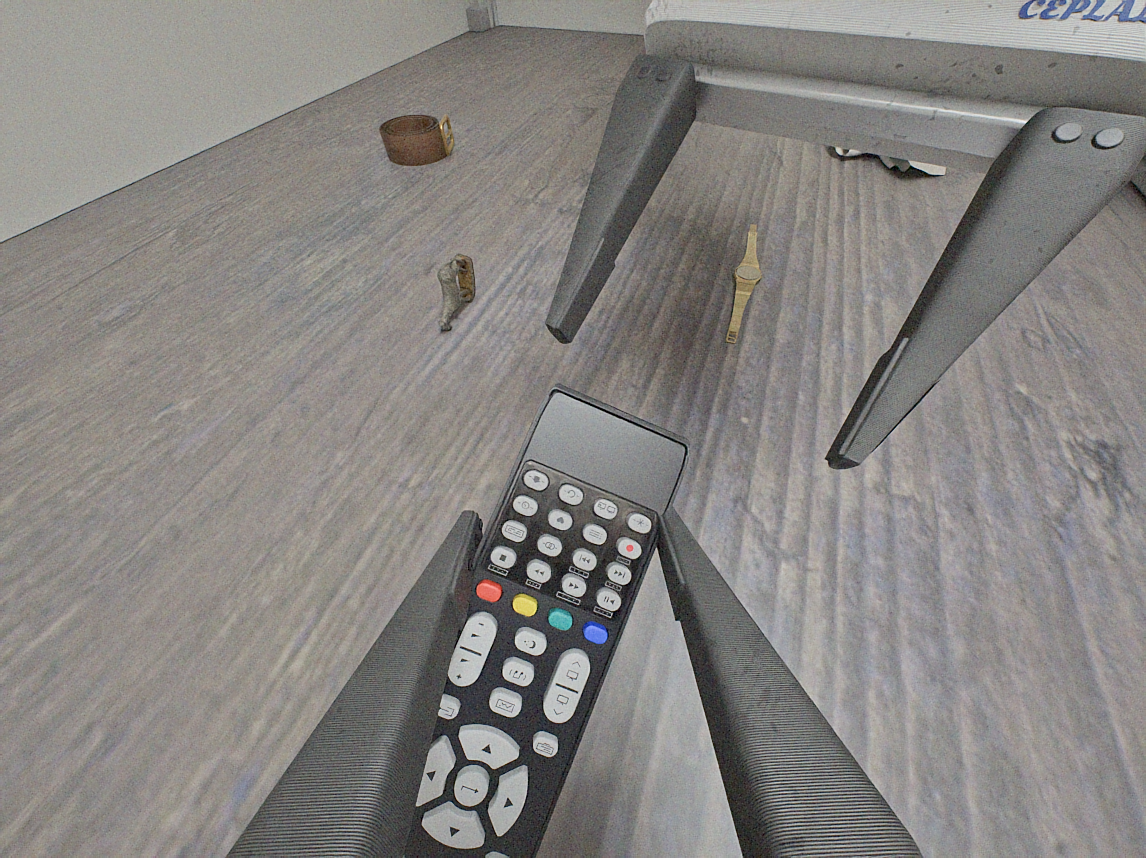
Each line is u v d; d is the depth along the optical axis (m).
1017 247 0.083
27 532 0.227
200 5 0.495
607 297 0.344
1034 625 0.193
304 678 0.184
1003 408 0.269
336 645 0.192
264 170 0.501
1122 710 0.173
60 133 0.423
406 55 0.787
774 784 0.060
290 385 0.289
